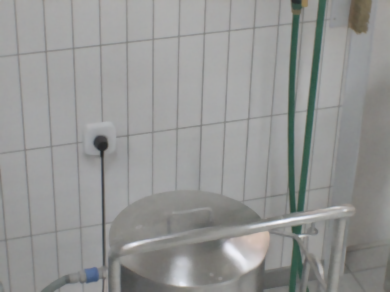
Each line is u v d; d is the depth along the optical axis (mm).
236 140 2744
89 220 2725
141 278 1936
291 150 2722
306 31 2638
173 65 2564
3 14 2351
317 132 2818
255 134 2754
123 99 2568
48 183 2624
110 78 2525
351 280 3103
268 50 2631
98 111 2562
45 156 2580
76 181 2648
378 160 3108
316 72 2413
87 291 2846
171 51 2541
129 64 2522
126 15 2452
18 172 2579
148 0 2450
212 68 2605
